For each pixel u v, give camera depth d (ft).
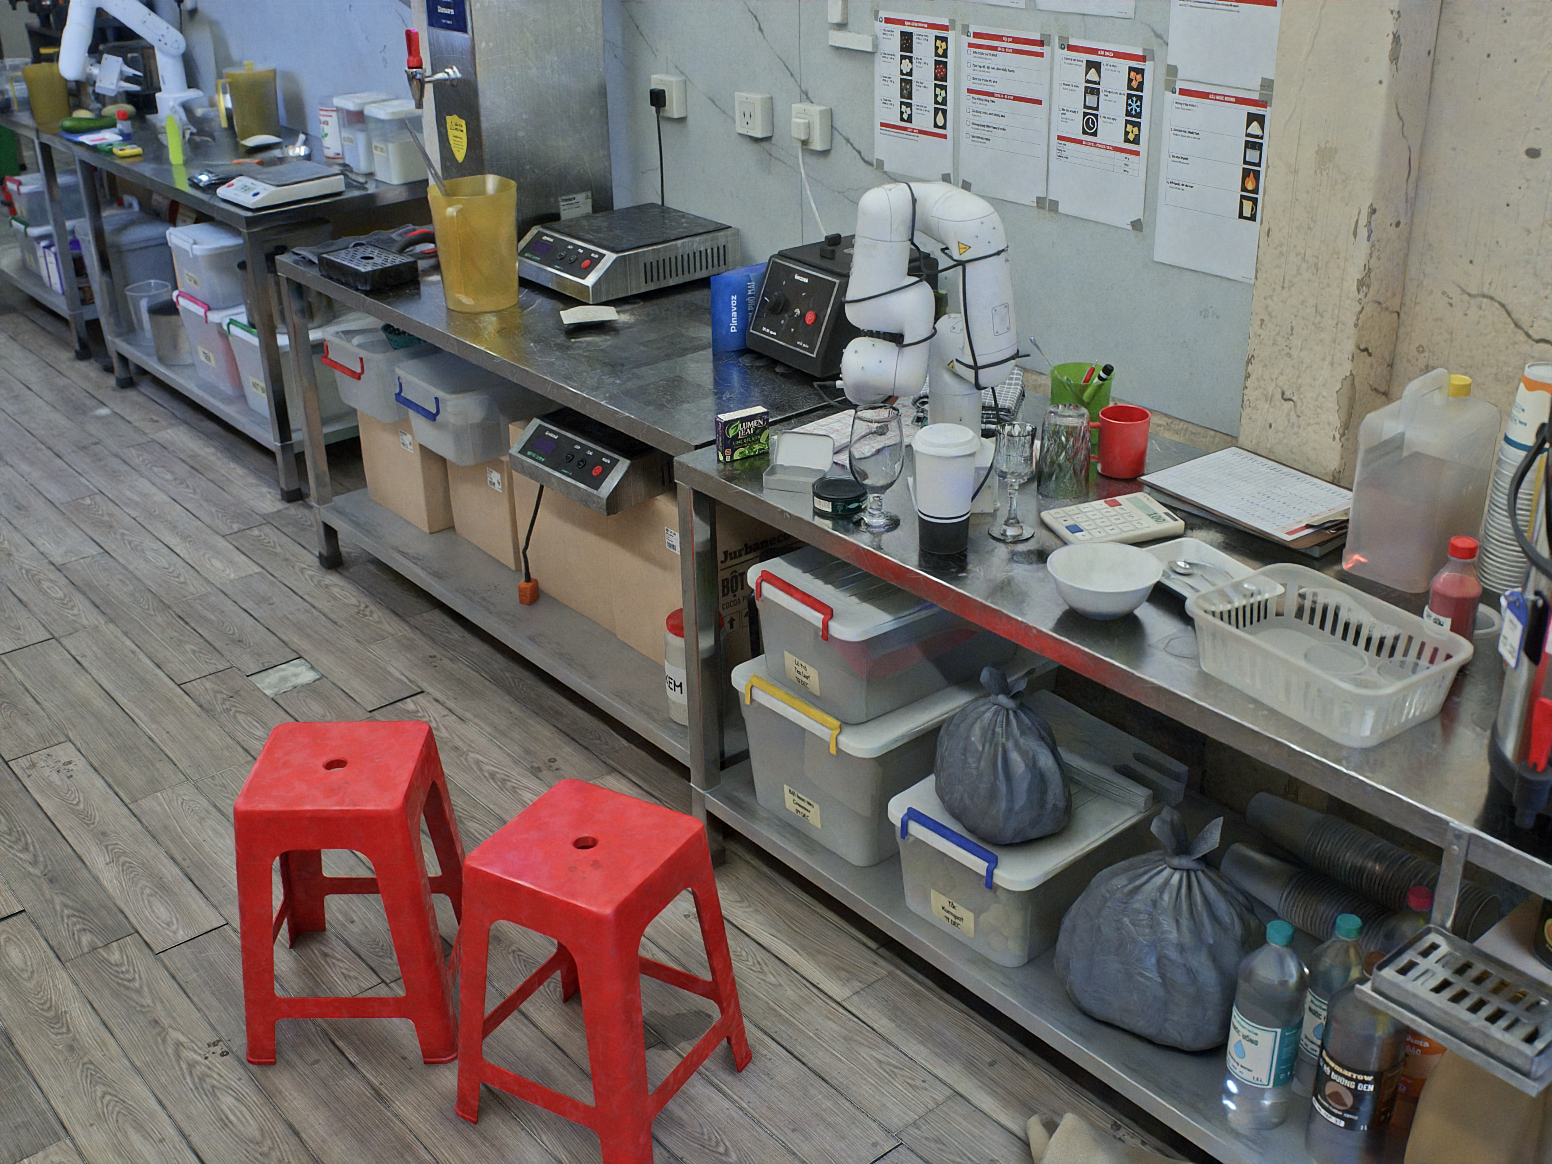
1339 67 7.739
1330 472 8.445
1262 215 8.306
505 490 12.254
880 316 7.802
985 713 8.109
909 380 7.916
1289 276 8.288
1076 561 7.463
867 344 7.916
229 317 15.563
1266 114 8.543
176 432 16.857
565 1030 8.832
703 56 11.933
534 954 9.400
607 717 11.708
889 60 10.515
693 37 11.957
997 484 8.311
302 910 9.517
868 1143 8.071
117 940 9.560
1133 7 8.976
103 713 11.865
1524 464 5.554
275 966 9.333
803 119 11.063
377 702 11.947
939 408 8.214
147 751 11.397
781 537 10.930
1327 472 8.459
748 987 9.119
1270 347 8.501
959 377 8.156
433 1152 8.059
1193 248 9.147
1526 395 7.078
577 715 11.739
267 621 13.100
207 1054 8.693
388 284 12.016
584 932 7.418
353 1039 8.788
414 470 12.998
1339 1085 6.892
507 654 12.553
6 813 10.737
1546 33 7.335
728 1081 8.470
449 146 12.146
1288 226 8.207
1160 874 7.632
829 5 10.703
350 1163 7.999
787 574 9.074
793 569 9.113
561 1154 8.038
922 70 10.322
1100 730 8.975
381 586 13.621
